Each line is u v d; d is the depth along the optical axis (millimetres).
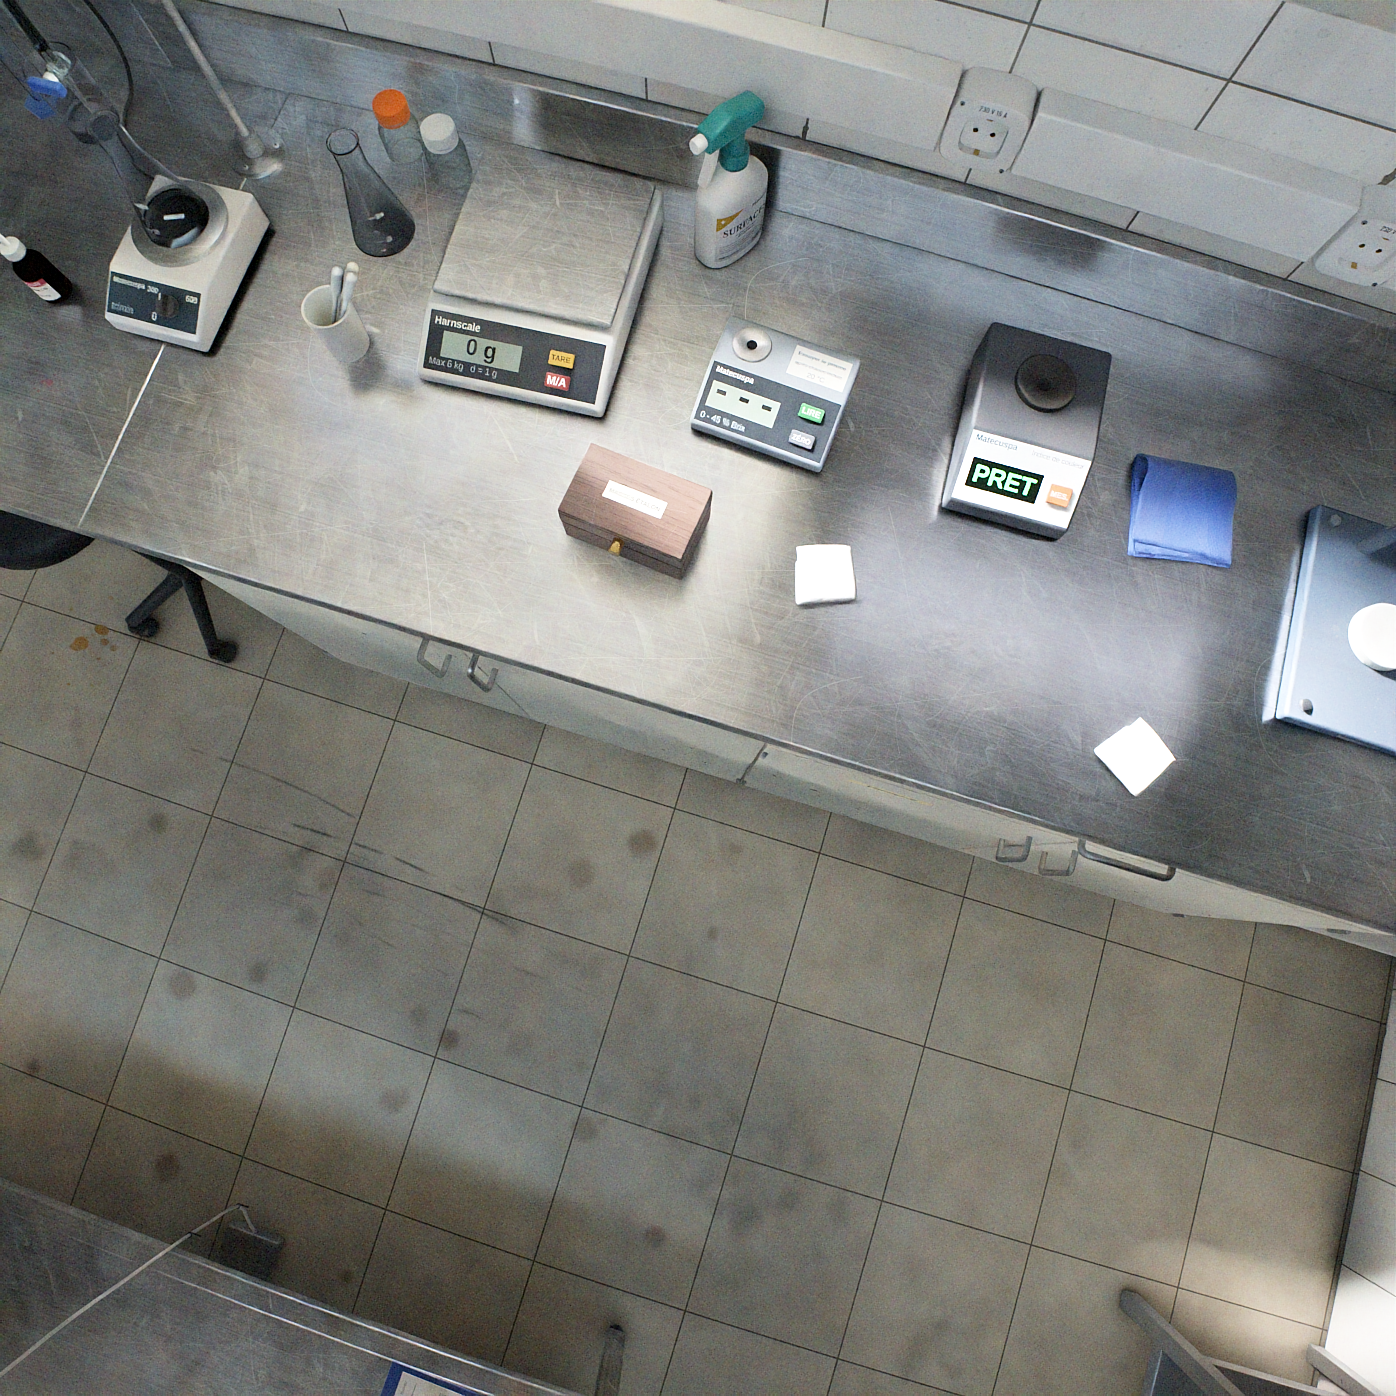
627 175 1071
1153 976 1768
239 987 1764
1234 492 980
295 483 999
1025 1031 1750
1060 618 970
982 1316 1654
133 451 1007
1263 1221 1683
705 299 1040
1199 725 949
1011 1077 1734
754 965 1774
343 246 1054
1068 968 1772
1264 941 1780
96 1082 1729
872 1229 1684
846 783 1284
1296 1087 1728
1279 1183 1695
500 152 996
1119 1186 1696
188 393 1020
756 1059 1742
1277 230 841
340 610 992
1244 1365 1635
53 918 1787
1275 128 777
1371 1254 1608
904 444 1007
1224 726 949
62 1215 1428
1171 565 982
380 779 1840
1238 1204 1689
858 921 1789
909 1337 1648
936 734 947
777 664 961
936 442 1007
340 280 900
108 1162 1702
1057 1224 1684
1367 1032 1746
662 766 1845
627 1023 1754
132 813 1826
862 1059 1742
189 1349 1392
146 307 995
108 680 1877
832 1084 1733
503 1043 1747
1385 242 814
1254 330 999
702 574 979
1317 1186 1694
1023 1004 1760
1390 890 917
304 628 1458
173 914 1790
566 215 979
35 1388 1379
